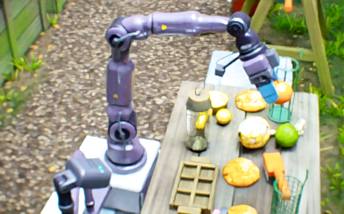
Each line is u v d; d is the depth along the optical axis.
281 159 1.518
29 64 3.326
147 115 2.918
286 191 1.293
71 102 3.014
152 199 1.455
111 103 1.446
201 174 1.522
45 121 2.876
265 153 1.604
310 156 1.592
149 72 3.254
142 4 3.977
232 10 3.903
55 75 3.228
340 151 2.685
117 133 1.484
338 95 3.065
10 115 2.914
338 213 2.352
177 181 1.477
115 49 1.334
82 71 3.264
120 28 1.298
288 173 1.535
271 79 1.218
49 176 2.540
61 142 2.740
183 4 3.977
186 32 1.250
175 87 3.127
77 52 3.437
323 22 3.495
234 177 1.489
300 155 1.596
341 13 3.875
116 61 1.371
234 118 1.738
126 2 4.004
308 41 3.551
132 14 3.852
